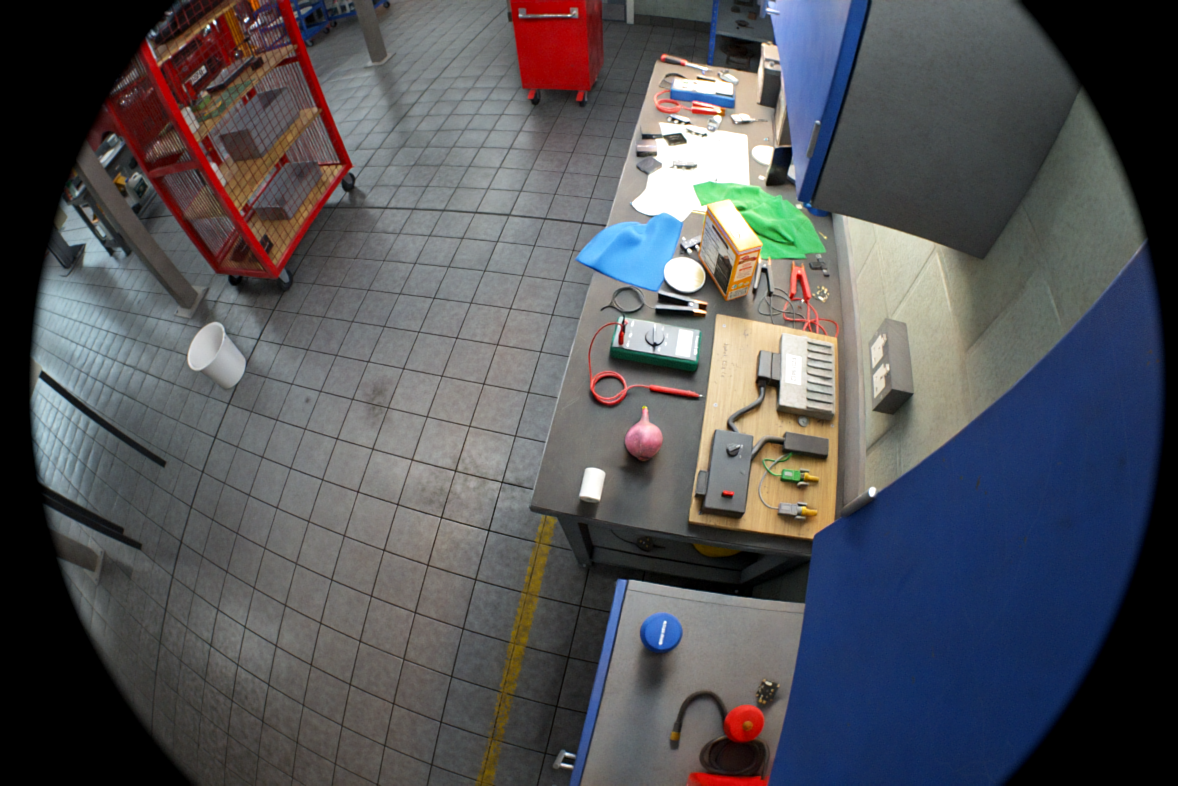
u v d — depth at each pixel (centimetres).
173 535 181.3
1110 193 26.3
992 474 16.8
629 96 315.5
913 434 73.6
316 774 135.2
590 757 74.5
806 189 56.7
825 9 43.1
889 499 27.2
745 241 106.0
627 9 368.9
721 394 107.5
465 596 174.7
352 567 179.1
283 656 159.5
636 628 86.1
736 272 111.6
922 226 54.9
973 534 17.3
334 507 190.7
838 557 33.3
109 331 248.8
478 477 196.4
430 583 176.9
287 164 257.0
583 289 236.2
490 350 222.7
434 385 215.7
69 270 298.2
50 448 203.0
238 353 219.0
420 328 230.0
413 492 193.7
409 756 143.8
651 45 357.8
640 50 352.8
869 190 53.3
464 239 254.8
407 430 206.3
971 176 45.2
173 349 234.5
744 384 108.4
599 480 98.0
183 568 173.9
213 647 157.5
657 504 99.0
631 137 291.2
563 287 237.2
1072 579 9.9
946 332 66.1
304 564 178.9
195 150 147.5
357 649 163.6
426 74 352.0
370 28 340.9
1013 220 46.9
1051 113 32.1
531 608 172.6
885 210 55.1
